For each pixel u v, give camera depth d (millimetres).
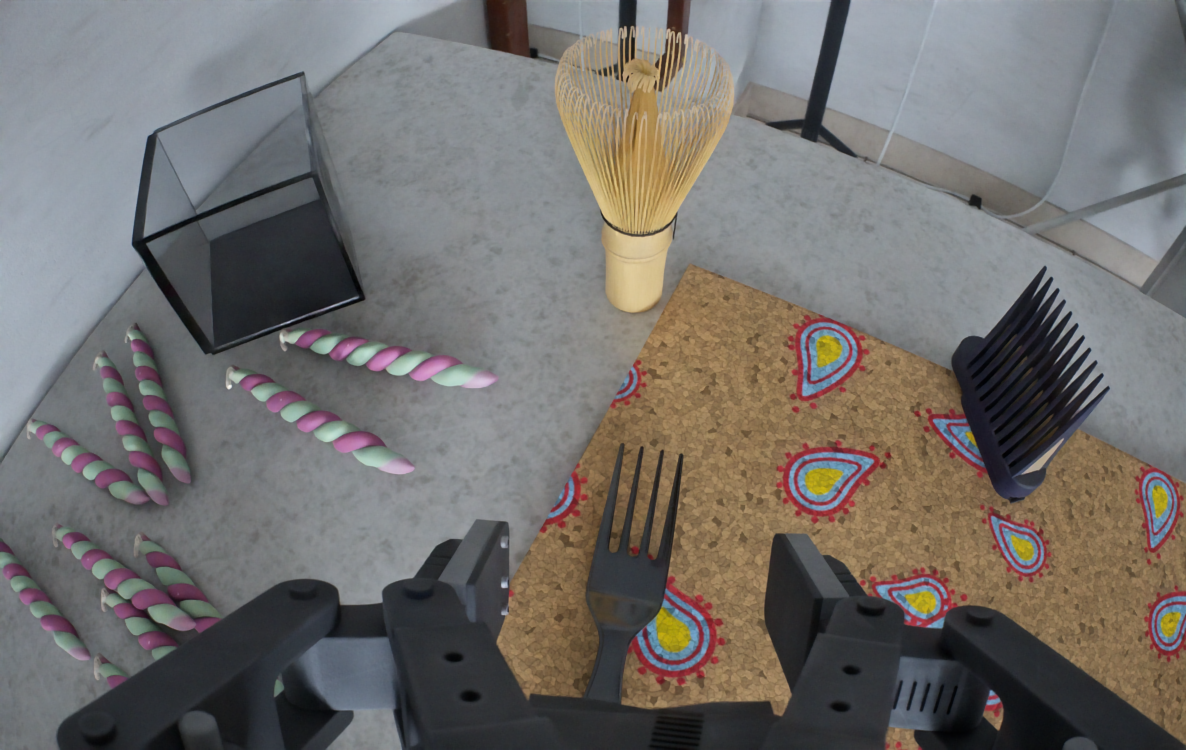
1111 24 978
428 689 72
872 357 279
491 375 270
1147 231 1265
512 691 74
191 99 301
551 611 225
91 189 264
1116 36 989
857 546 237
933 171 1488
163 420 254
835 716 69
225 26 299
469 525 246
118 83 253
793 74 1486
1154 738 59
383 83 389
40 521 236
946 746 94
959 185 1478
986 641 92
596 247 315
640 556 231
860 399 269
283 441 262
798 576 126
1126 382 278
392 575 235
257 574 232
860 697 72
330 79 396
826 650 84
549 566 234
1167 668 199
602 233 269
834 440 259
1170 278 824
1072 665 81
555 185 336
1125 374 281
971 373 255
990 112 1298
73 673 202
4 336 239
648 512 234
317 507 248
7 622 209
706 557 236
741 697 209
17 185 220
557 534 240
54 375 278
